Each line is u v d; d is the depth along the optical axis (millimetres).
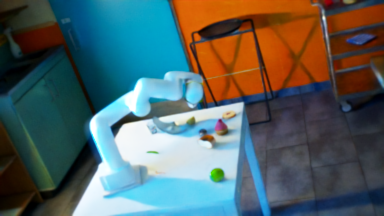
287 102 3866
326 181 2812
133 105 1906
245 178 3076
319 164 2983
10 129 3299
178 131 2300
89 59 4035
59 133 3691
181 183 1888
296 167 3024
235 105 2386
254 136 3527
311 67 3823
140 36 3859
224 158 1964
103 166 2021
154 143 2267
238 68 3924
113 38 3904
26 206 3563
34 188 3486
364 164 2853
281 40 3750
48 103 3616
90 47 3977
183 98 4081
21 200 3424
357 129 3215
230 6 3677
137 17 3782
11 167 3419
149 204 1821
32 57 4024
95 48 3974
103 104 4237
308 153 3126
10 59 4009
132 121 4279
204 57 3922
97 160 3908
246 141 2448
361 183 2705
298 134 3375
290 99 3898
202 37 3487
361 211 2504
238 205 1776
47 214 3376
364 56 3711
